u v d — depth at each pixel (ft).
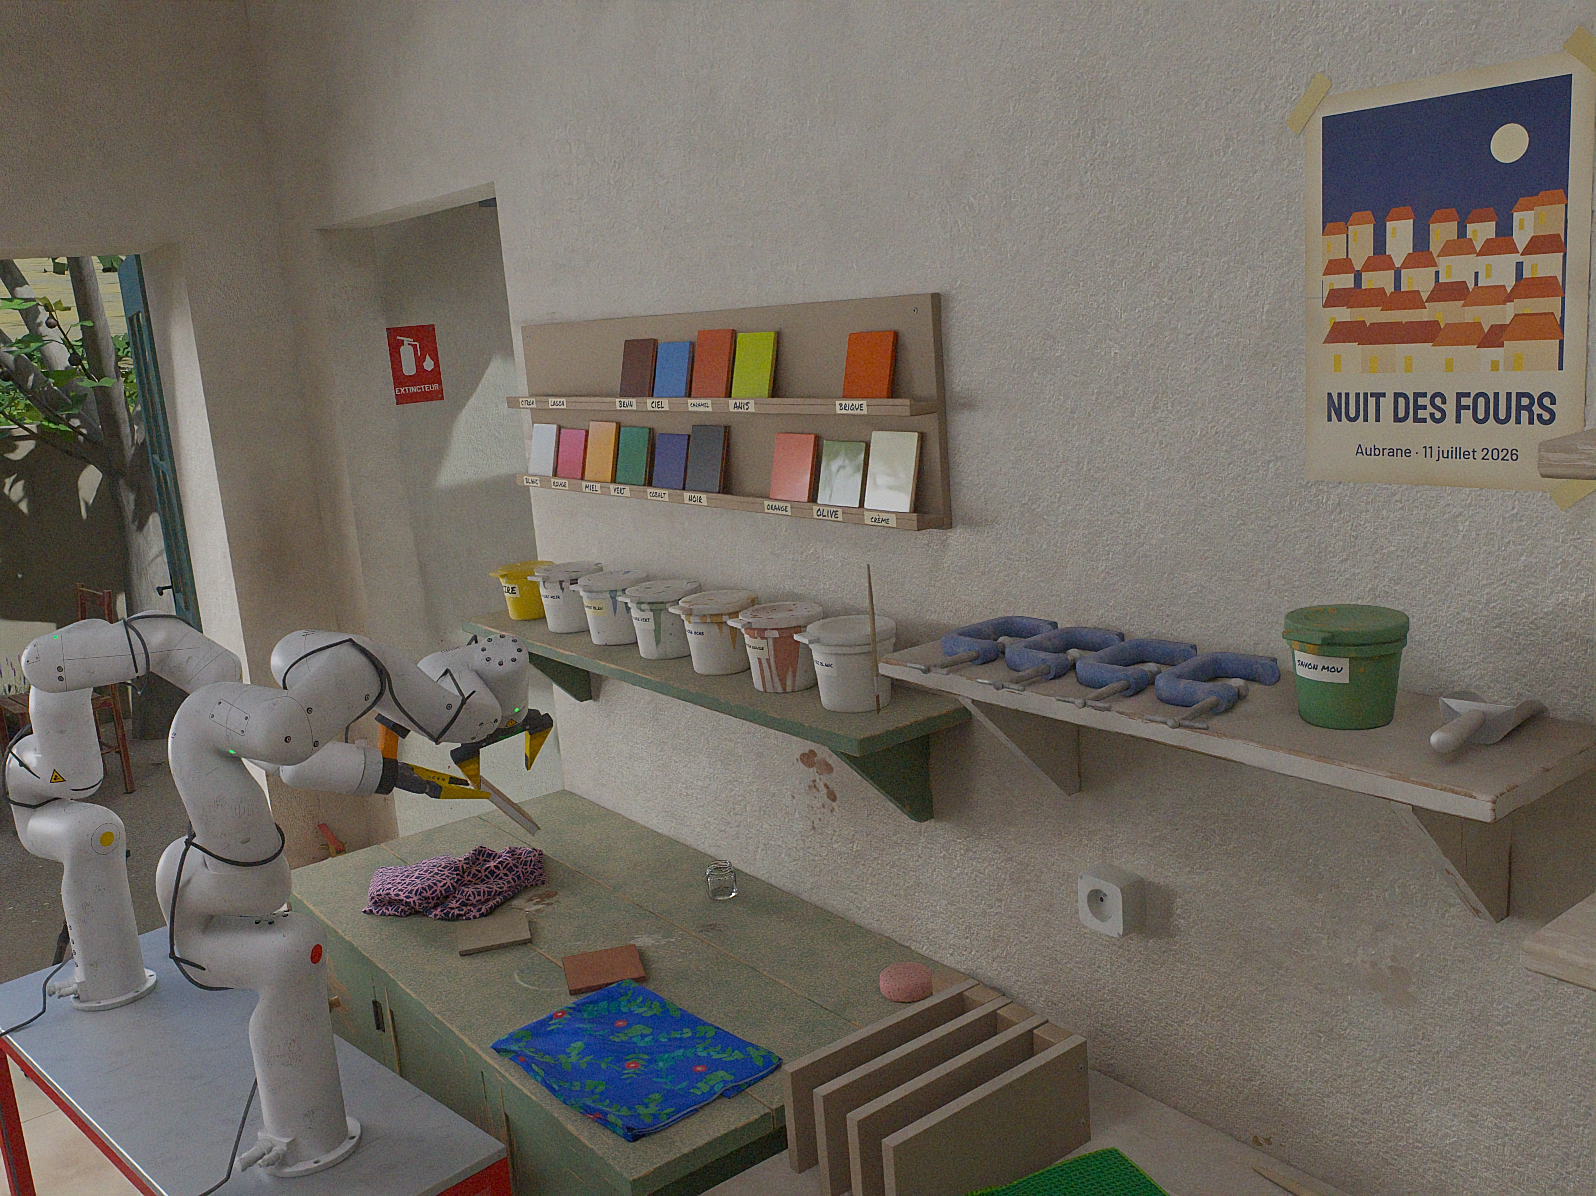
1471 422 4.107
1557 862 4.151
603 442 7.956
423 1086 6.965
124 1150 5.864
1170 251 4.828
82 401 20.830
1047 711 4.698
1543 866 4.186
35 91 10.647
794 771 7.233
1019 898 6.050
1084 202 5.081
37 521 22.730
